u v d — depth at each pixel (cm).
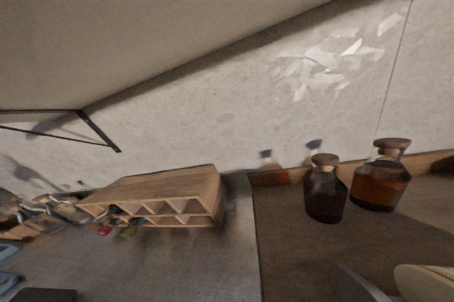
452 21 16.6
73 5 9.4
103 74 19.6
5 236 41.7
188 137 33.3
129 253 27.7
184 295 18.6
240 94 25.4
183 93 26.9
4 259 36.5
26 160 51.3
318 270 17.4
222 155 35.1
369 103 23.1
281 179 34.5
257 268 19.4
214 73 23.9
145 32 13.7
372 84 21.5
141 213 31.4
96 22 11.1
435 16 16.5
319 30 18.8
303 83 22.8
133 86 27.6
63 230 42.9
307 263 18.4
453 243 16.6
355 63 20.3
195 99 27.3
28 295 19.4
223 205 31.8
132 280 22.3
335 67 20.9
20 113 24.8
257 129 29.2
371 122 24.9
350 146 28.4
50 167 51.7
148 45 15.8
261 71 22.7
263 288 17.1
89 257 29.5
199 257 23.1
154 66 21.3
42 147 44.8
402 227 19.6
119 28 12.3
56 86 19.4
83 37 12.2
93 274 25.3
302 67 21.5
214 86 25.2
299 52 20.5
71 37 11.9
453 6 15.9
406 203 22.8
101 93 26.5
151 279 21.7
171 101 28.3
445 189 23.4
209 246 24.6
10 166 56.0
